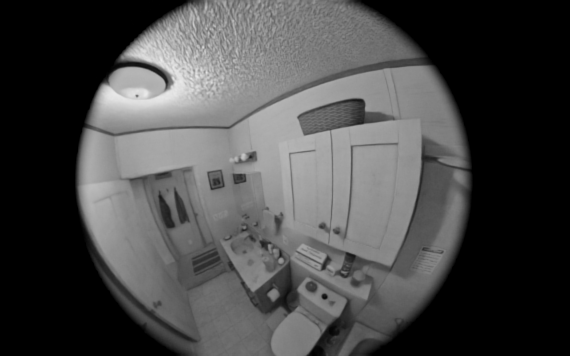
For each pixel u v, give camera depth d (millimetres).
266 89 622
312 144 450
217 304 1070
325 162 425
